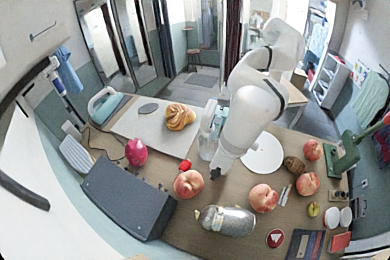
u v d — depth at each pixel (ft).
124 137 1.880
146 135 1.847
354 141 0.824
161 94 7.609
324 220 0.766
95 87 3.656
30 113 1.192
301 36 0.816
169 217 1.113
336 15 2.728
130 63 4.769
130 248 0.501
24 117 0.733
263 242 0.861
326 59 5.043
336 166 1.085
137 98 2.567
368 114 2.019
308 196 1.072
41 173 0.438
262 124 0.620
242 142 0.764
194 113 1.960
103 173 1.086
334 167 1.124
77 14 1.861
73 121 3.095
